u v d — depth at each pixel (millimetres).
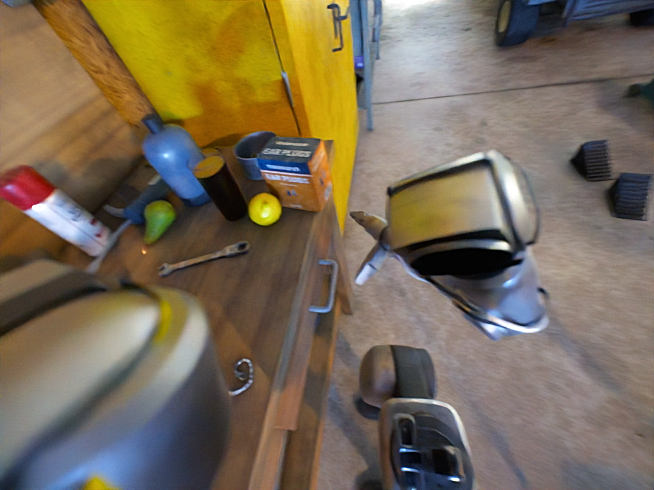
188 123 876
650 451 793
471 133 1850
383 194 1671
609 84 1858
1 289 80
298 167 434
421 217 156
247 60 679
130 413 50
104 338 58
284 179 472
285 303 407
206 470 67
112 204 686
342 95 1289
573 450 827
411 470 296
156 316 68
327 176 502
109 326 60
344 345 1164
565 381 932
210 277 469
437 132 1937
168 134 502
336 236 820
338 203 1252
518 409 914
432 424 329
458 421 359
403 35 3225
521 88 2052
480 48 2596
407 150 1884
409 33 3223
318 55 860
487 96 2080
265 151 467
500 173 149
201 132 894
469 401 955
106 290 87
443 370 1029
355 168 1884
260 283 439
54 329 58
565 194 1393
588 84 1907
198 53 691
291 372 401
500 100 2012
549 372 957
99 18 674
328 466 928
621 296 1055
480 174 151
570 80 1980
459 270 188
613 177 1394
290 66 669
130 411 50
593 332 1002
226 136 886
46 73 575
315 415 848
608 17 2436
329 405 1038
